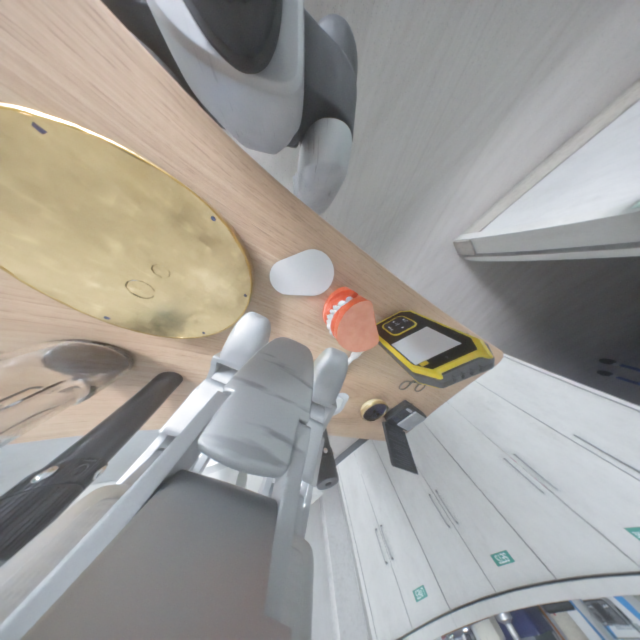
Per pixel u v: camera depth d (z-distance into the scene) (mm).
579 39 829
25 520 111
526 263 1341
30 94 107
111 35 103
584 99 924
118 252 122
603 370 2476
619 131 863
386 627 1536
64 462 126
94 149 103
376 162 811
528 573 1226
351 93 224
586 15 807
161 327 153
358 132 751
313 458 76
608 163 811
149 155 118
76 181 107
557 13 781
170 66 197
